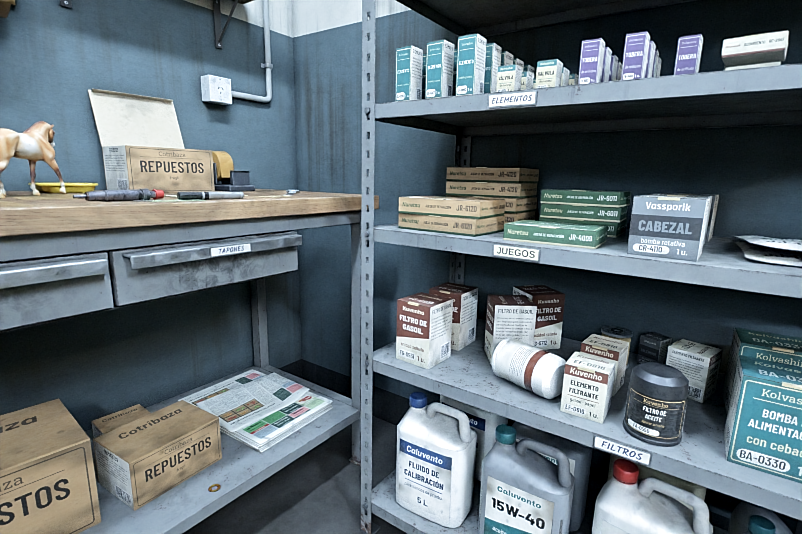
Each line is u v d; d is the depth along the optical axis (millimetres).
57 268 670
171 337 1451
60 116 1131
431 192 1429
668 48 1005
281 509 1245
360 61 1513
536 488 901
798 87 557
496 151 1280
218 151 1395
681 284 1062
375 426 1668
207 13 1403
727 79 597
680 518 815
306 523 1197
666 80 636
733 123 952
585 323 1208
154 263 787
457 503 1048
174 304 1444
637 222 711
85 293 735
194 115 1413
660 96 644
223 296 1588
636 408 756
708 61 967
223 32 1416
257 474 1094
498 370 943
